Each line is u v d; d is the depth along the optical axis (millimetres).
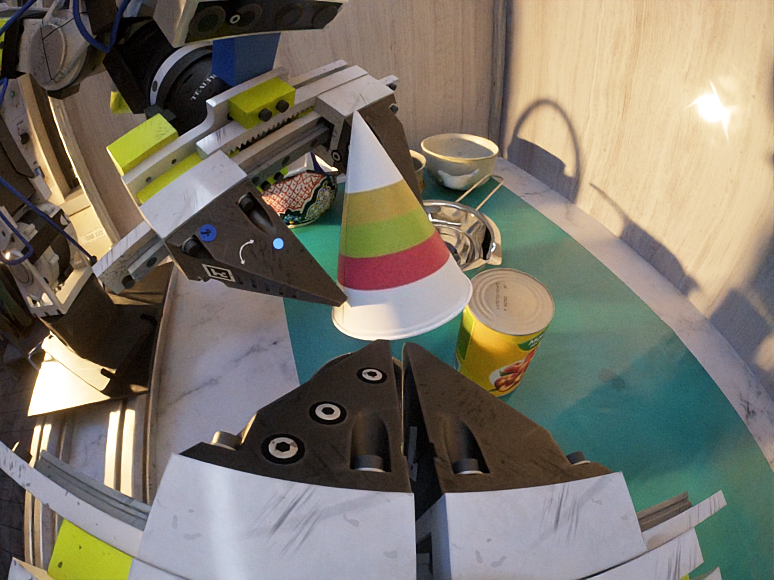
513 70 575
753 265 230
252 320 390
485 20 527
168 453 257
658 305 353
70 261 262
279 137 142
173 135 112
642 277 397
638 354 300
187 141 116
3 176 156
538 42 474
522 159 664
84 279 278
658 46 259
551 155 574
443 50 557
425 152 559
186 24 76
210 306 413
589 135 463
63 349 287
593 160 476
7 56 75
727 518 130
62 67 103
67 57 100
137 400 260
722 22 143
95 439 256
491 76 623
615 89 371
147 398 287
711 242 295
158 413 291
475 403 77
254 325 383
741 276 252
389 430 64
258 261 119
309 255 130
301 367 335
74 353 282
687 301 351
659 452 215
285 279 124
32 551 105
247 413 296
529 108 581
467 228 412
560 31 413
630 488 199
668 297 362
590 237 476
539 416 269
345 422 64
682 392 254
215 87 123
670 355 292
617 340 322
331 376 82
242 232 117
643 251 427
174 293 438
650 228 401
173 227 102
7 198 163
